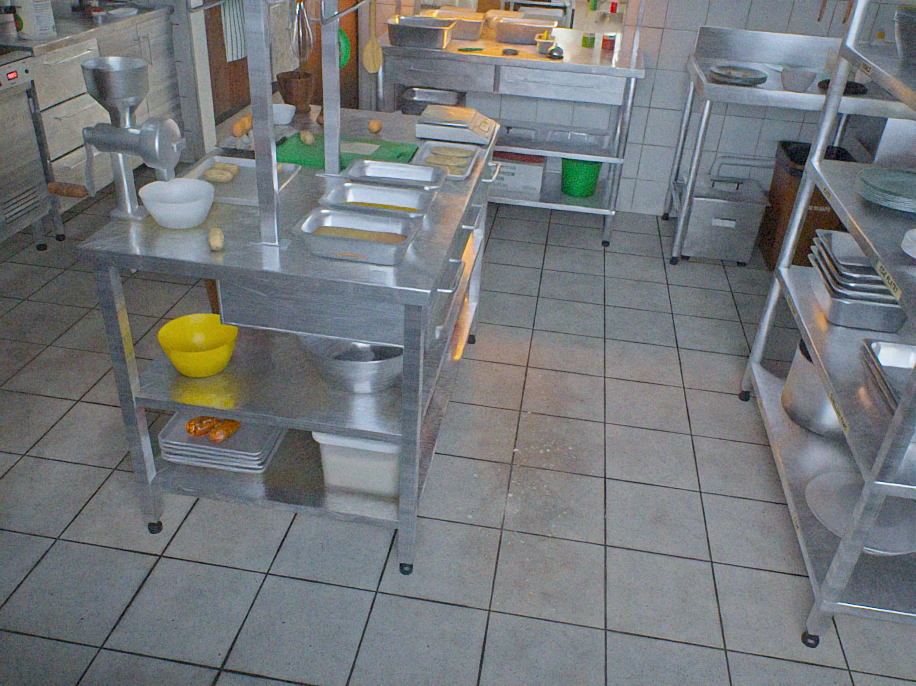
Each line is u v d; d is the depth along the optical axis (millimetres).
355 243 1718
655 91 4200
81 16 3924
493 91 3828
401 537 2064
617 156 3870
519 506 2393
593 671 1912
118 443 2534
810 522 2159
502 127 4202
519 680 1878
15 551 2126
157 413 2680
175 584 2063
